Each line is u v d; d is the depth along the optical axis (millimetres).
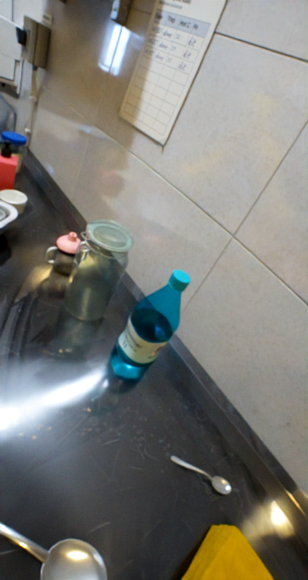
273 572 408
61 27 852
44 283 689
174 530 399
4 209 744
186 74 529
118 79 687
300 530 463
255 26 420
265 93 429
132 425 511
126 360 545
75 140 887
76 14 779
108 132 752
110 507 391
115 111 716
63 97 907
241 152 483
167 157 613
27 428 429
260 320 512
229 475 505
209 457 520
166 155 614
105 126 758
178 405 587
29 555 317
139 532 380
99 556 331
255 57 429
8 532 308
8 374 482
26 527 334
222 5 449
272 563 417
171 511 419
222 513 445
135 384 584
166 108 583
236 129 480
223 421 567
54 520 351
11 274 663
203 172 551
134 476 440
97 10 705
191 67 517
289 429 493
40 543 329
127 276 770
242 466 530
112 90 712
